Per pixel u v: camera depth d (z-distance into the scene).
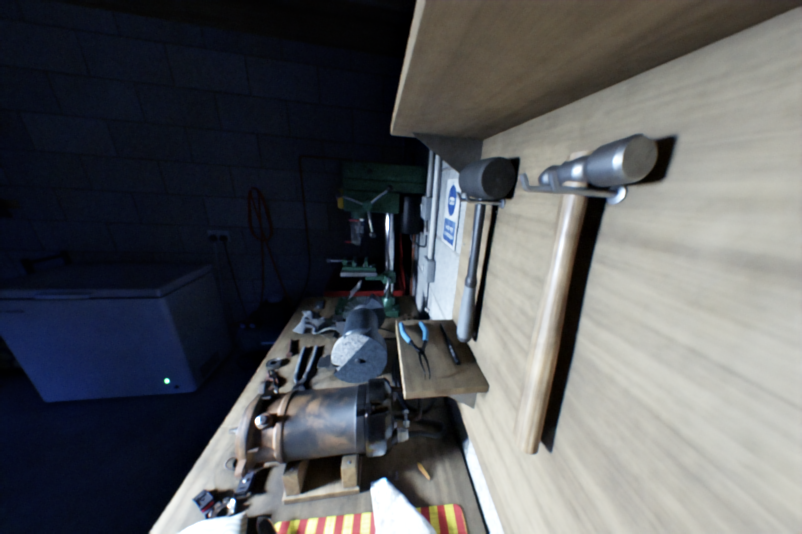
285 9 1.477
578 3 0.119
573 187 0.187
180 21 1.448
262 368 0.831
